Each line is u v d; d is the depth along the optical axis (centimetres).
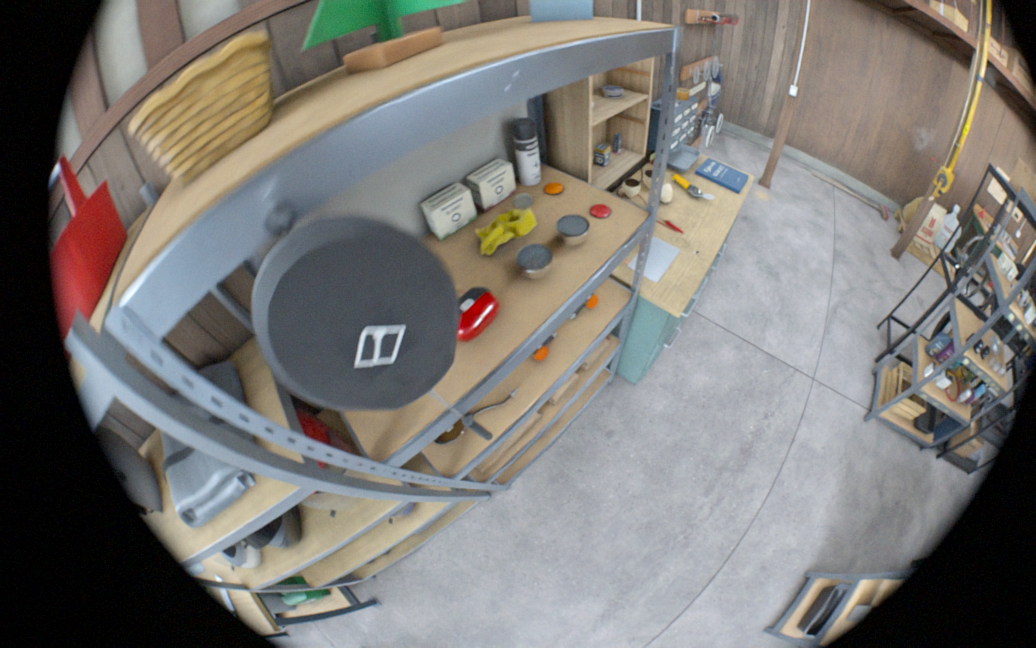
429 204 75.2
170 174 25.6
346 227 19.7
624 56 40.7
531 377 87.7
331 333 21.2
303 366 19.5
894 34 150.8
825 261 216.8
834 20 207.6
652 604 63.4
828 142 299.9
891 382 107.4
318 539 37.9
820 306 184.5
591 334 97.8
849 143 275.2
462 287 67.8
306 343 19.3
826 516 70.6
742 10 290.7
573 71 34.5
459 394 49.3
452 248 77.3
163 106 10.2
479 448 70.9
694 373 167.1
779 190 299.6
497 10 68.1
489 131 84.9
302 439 23.2
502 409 80.1
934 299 147.2
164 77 17.7
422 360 31.7
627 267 121.7
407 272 25.6
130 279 6.7
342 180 20.3
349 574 65.9
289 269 16.7
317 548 35.2
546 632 54.5
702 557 80.5
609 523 106.3
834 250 224.6
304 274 17.8
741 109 376.6
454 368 53.2
